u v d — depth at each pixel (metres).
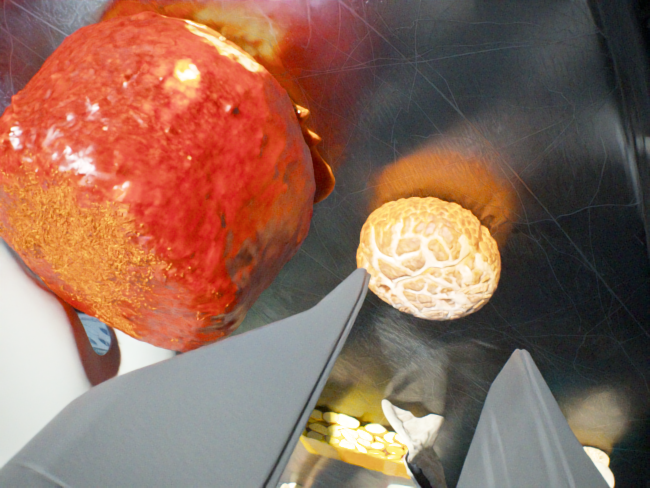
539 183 0.135
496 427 0.099
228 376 0.060
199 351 0.062
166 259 0.116
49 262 0.140
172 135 0.115
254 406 0.058
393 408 0.284
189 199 0.116
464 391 0.247
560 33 0.101
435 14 0.110
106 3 0.140
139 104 0.114
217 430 0.052
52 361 0.148
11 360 0.138
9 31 0.164
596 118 0.113
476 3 0.104
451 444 0.312
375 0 0.113
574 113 0.114
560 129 0.120
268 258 0.140
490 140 0.131
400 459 0.315
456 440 0.304
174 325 0.140
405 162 0.148
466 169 0.142
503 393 0.104
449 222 0.142
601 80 0.105
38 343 0.147
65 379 0.150
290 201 0.140
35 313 0.151
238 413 0.056
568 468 0.072
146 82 0.116
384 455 0.318
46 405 0.143
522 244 0.155
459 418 0.276
